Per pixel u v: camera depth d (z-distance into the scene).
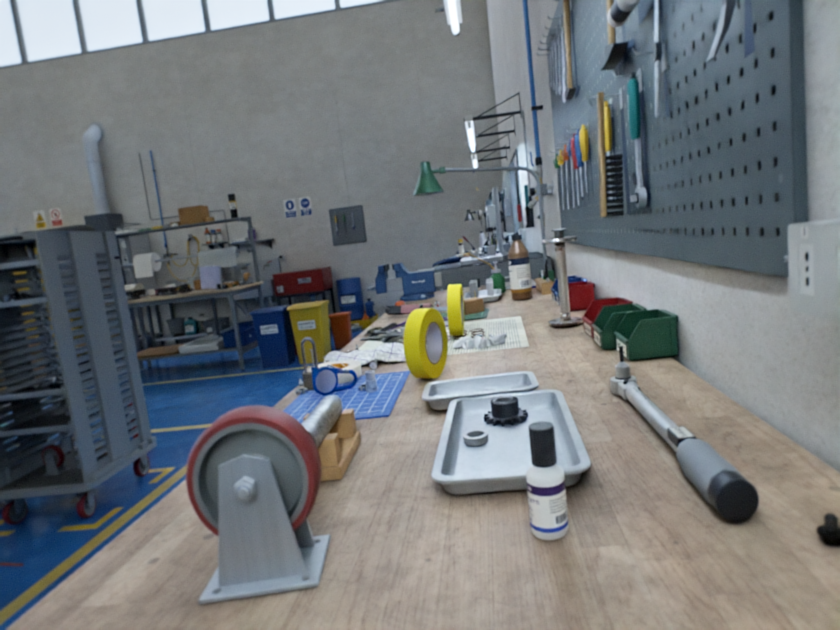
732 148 0.742
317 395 1.115
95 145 8.767
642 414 0.756
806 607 0.385
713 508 0.525
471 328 1.678
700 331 0.962
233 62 8.638
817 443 0.632
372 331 1.696
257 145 8.785
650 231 1.149
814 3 0.561
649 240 1.162
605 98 1.423
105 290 3.195
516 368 1.140
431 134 8.543
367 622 0.428
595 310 1.401
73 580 0.542
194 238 8.981
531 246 4.393
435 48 8.364
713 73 0.777
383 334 1.774
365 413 0.955
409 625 0.419
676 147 0.951
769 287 0.708
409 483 0.665
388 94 8.513
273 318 6.243
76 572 0.557
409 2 8.304
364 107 8.569
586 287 1.738
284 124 8.705
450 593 0.451
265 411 0.496
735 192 0.746
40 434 3.278
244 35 8.568
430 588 0.460
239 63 8.633
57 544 2.686
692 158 0.884
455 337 1.552
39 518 3.015
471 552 0.505
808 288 0.530
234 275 9.107
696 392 0.854
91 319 3.037
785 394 0.694
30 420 3.159
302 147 8.731
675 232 0.998
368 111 8.573
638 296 1.347
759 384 0.761
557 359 1.170
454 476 0.607
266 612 0.456
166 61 8.721
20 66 8.923
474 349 1.374
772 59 0.623
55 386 2.976
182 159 8.914
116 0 8.770
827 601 0.388
